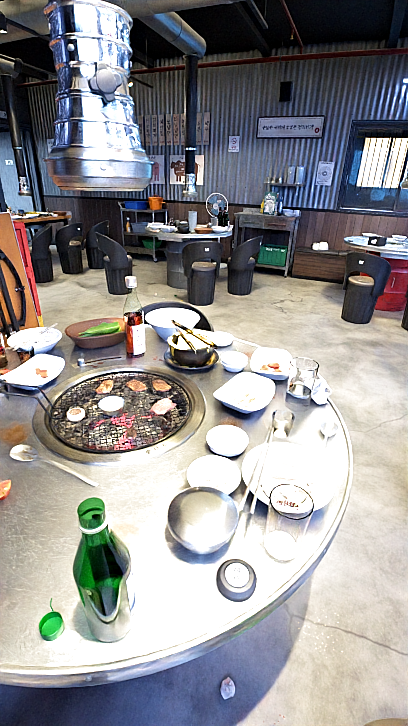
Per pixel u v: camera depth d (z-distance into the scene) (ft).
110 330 3.837
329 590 3.736
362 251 16.192
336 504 2.001
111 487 2.065
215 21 12.080
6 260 5.306
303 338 10.076
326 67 13.808
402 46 12.599
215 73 15.443
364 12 10.868
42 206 22.211
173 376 3.236
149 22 9.019
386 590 3.740
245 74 15.008
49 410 2.738
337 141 14.763
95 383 3.107
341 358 8.967
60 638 1.354
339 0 10.249
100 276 15.885
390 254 11.177
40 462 2.226
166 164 18.056
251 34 12.085
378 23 11.543
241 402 2.885
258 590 1.555
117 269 12.699
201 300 12.342
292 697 2.898
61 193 21.383
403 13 9.940
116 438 2.653
